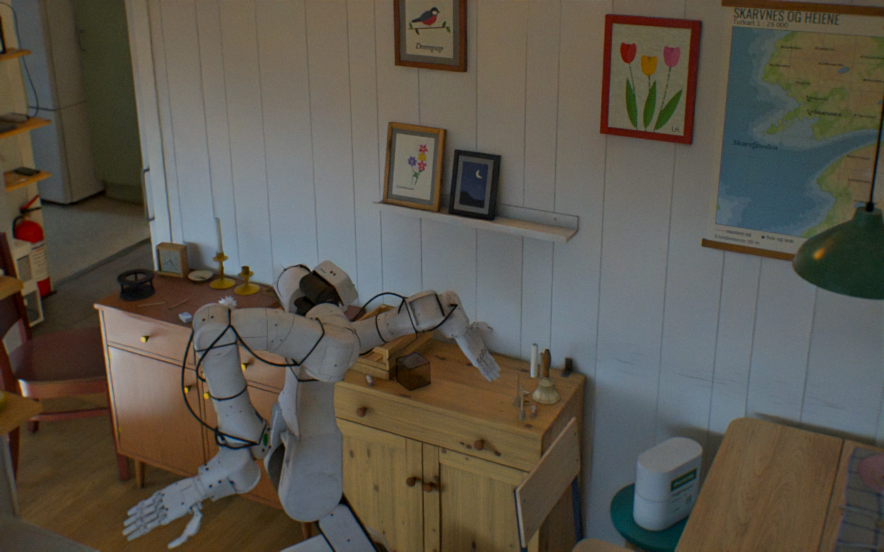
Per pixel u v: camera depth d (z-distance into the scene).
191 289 3.602
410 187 3.169
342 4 3.150
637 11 2.724
